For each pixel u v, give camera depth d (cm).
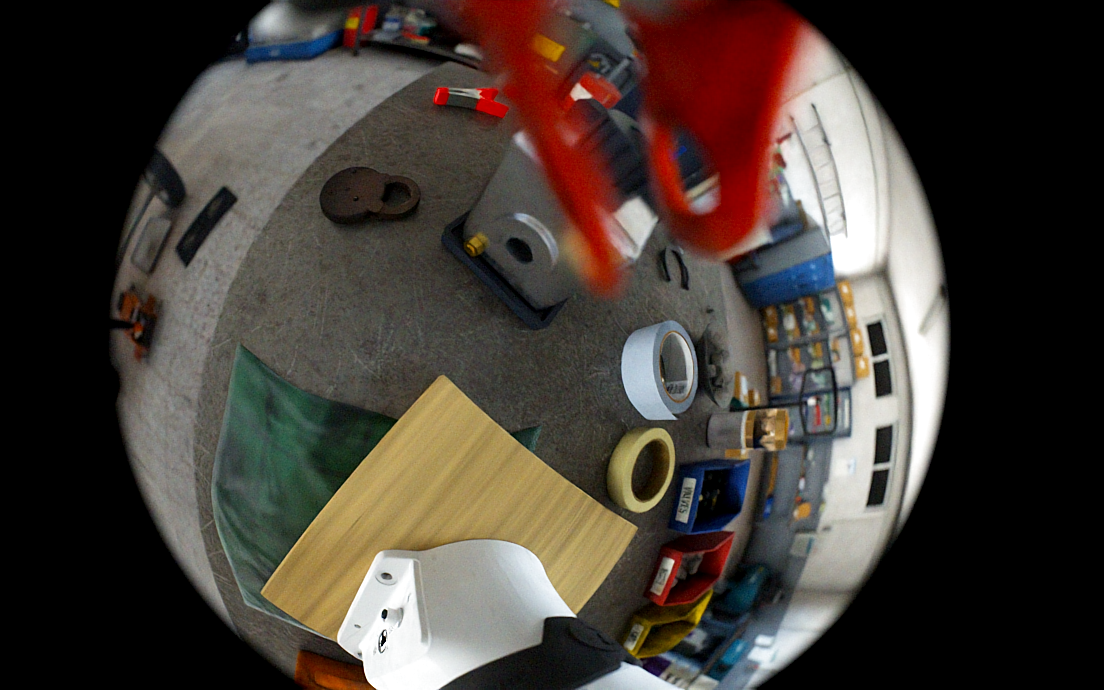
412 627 6.8
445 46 113.5
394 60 112.8
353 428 14.6
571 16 95.4
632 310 30.9
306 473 11.9
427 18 86.7
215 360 9.2
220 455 7.7
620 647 5.6
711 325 36.8
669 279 36.1
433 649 5.0
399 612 8.2
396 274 18.4
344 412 14.5
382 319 17.3
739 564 221.8
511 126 28.7
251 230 62.4
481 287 21.8
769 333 372.8
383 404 16.2
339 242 16.4
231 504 6.9
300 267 14.5
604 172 10.4
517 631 7.0
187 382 36.2
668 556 24.3
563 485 19.9
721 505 31.7
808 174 134.2
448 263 20.8
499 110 26.8
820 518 149.7
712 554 27.2
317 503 11.6
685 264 41.5
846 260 186.6
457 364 19.5
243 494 8.0
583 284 16.3
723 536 25.8
